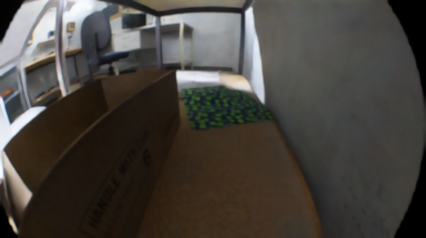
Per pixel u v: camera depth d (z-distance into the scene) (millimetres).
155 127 190
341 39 117
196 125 340
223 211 156
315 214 125
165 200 168
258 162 233
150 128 174
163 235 122
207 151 262
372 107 80
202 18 1826
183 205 163
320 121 213
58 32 198
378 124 68
